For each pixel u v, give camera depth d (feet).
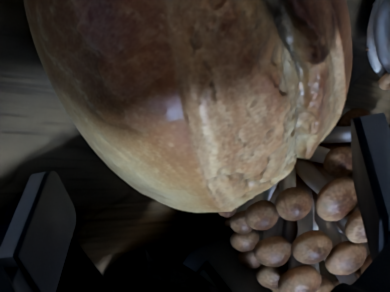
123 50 0.450
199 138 0.503
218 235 1.164
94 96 0.493
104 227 0.979
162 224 1.063
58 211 0.513
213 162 0.532
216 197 0.586
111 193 0.915
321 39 0.487
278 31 0.481
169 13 0.437
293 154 0.626
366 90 1.048
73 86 0.503
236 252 1.130
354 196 0.785
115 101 0.481
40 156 0.776
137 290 0.998
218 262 1.127
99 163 0.845
